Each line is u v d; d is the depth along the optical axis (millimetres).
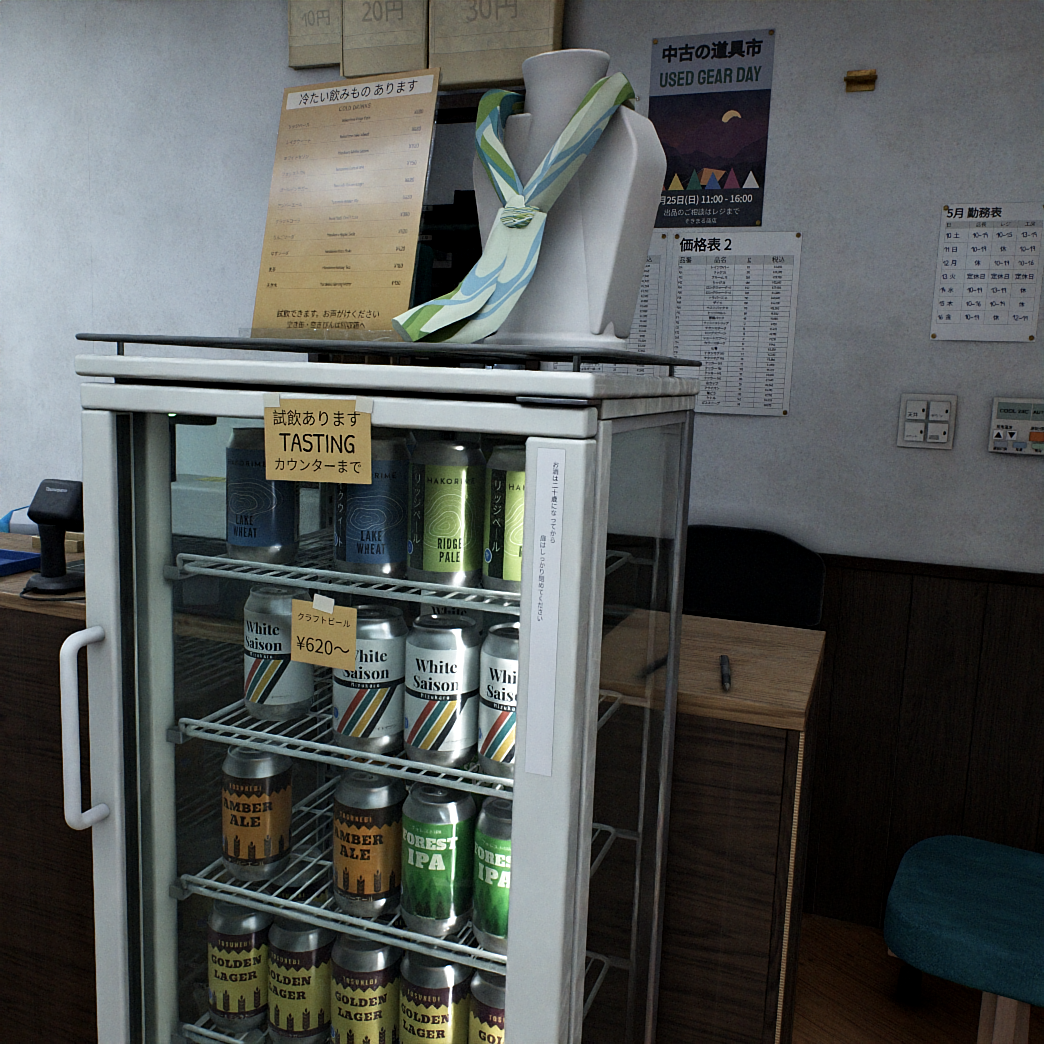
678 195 2316
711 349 2329
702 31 2254
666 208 2330
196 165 2775
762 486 2332
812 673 1187
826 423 2264
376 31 2484
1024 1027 1714
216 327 2818
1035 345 2095
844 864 2364
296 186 939
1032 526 2140
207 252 2797
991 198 2091
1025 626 2160
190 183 2789
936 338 2159
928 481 2202
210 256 2796
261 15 2645
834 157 2189
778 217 2246
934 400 2170
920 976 2071
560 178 808
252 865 920
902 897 1538
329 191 919
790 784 1067
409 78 886
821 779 2357
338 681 846
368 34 2494
